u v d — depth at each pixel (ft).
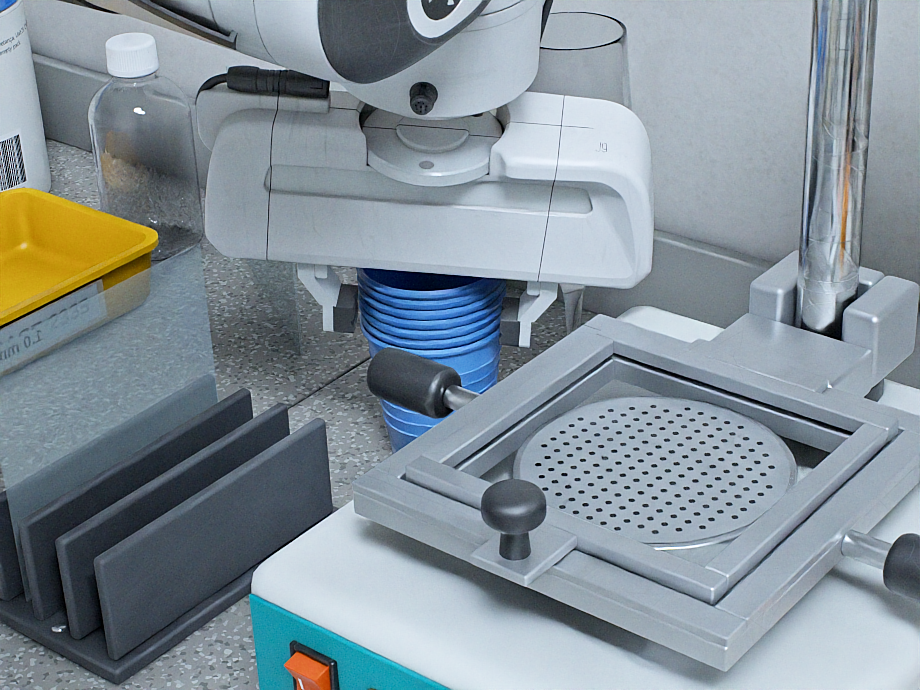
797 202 3.193
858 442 2.266
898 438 2.301
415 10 2.118
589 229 2.694
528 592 2.242
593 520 2.205
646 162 2.670
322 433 2.858
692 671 2.101
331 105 2.678
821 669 2.095
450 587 2.257
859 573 2.249
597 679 2.095
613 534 2.117
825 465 2.224
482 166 2.630
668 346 2.492
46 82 4.317
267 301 3.635
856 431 2.288
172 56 4.066
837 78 2.373
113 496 2.763
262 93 2.661
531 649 2.147
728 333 2.551
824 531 2.135
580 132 2.644
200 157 4.077
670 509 2.219
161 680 2.634
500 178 2.649
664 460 2.313
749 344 2.522
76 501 2.704
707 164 3.280
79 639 2.678
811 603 2.201
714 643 1.987
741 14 3.111
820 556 2.110
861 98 2.391
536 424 2.417
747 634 2.009
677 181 3.336
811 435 2.369
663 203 3.377
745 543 2.092
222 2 2.126
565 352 2.523
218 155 2.674
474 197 2.687
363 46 2.111
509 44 2.468
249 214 2.733
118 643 2.621
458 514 2.194
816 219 2.476
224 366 3.416
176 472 2.743
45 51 4.343
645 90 3.299
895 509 2.364
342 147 2.643
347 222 2.726
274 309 3.602
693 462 2.307
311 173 2.687
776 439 2.347
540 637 2.165
